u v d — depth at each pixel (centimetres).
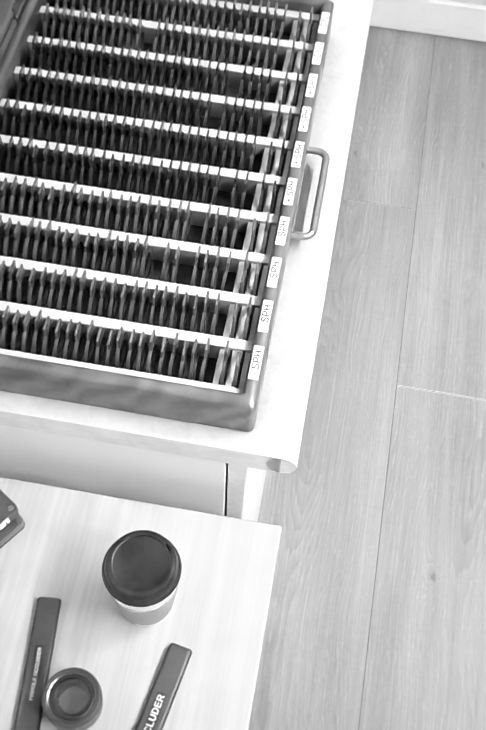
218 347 94.1
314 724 160.9
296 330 99.3
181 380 91.8
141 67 114.1
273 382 96.1
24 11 115.5
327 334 200.3
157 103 111.2
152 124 105.0
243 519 107.6
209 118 112.6
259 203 102.3
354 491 182.5
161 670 88.7
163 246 99.9
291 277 102.7
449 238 214.0
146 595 82.1
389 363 197.1
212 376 94.9
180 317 98.3
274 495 181.7
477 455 187.0
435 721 161.6
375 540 177.6
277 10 118.9
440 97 236.3
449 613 171.0
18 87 109.6
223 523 97.0
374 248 212.1
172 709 87.7
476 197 220.3
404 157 226.0
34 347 92.8
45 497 97.9
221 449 92.4
